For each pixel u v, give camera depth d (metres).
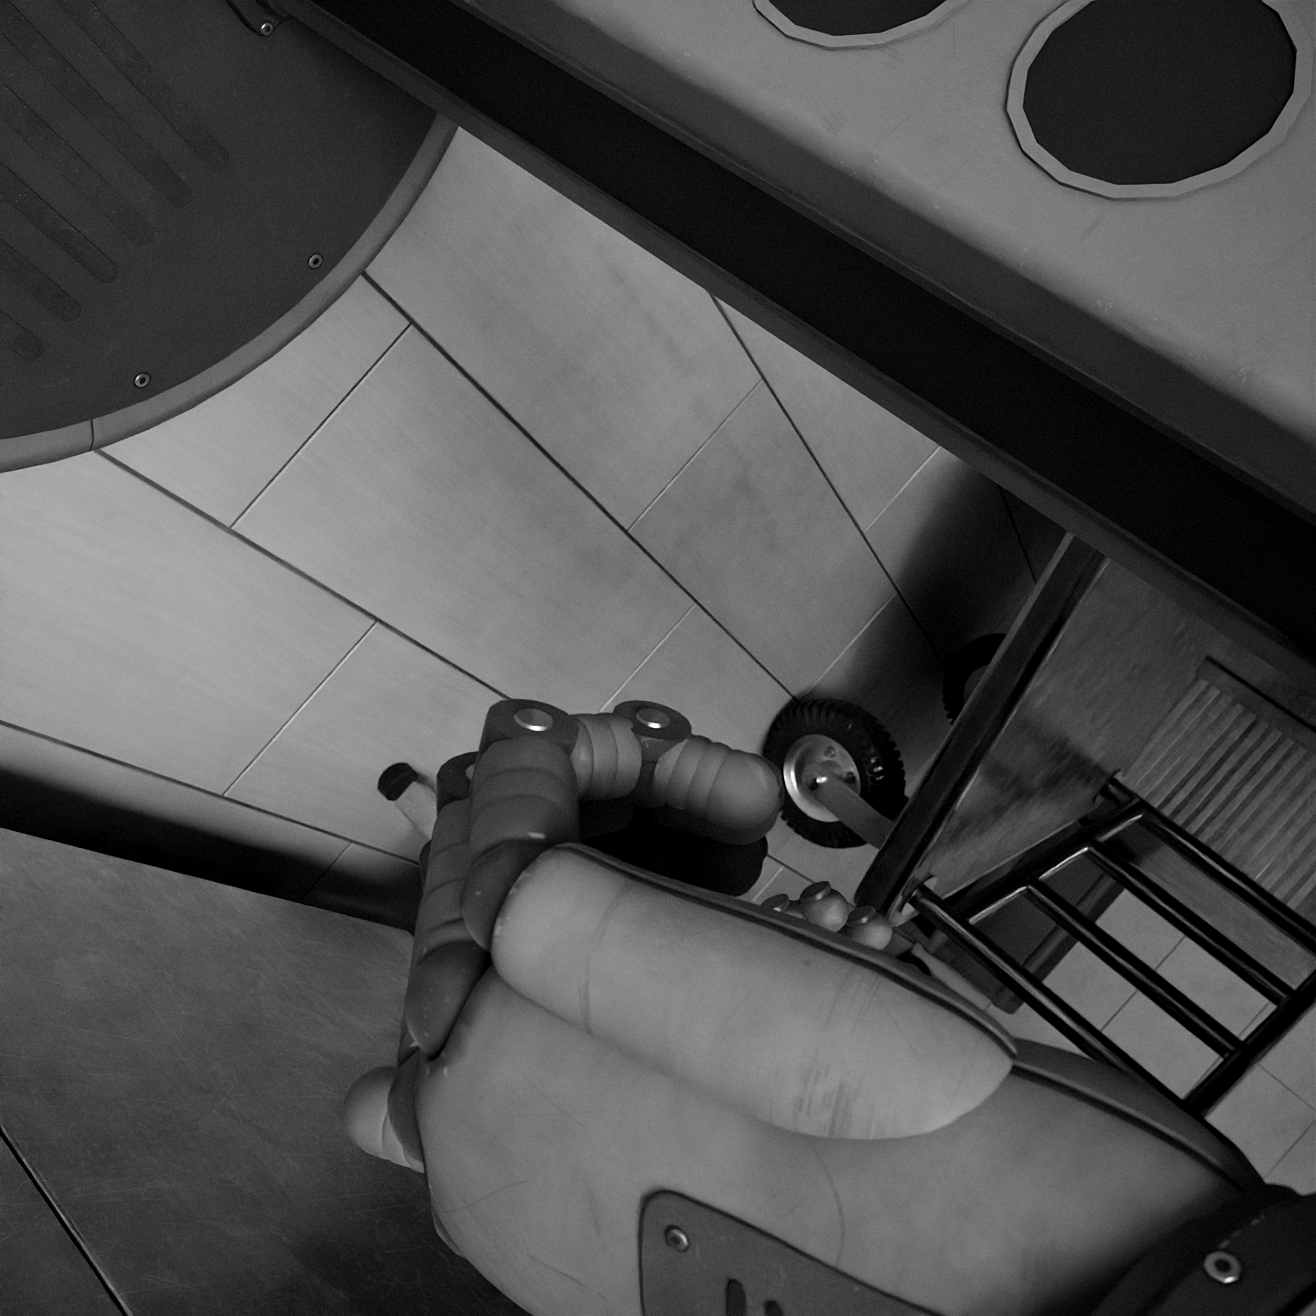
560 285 1.179
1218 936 2.009
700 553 1.596
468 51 0.452
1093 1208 0.156
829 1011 0.170
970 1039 0.168
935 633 2.236
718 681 1.821
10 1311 0.546
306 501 1.131
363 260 0.725
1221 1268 0.146
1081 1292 0.154
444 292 1.096
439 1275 0.813
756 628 1.803
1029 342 0.324
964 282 0.328
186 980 0.907
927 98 0.320
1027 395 0.354
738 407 1.471
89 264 0.620
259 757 1.286
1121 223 0.296
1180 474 0.327
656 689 1.721
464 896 0.192
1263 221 0.287
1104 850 2.091
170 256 0.646
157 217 0.630
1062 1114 0.162
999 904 1.920
